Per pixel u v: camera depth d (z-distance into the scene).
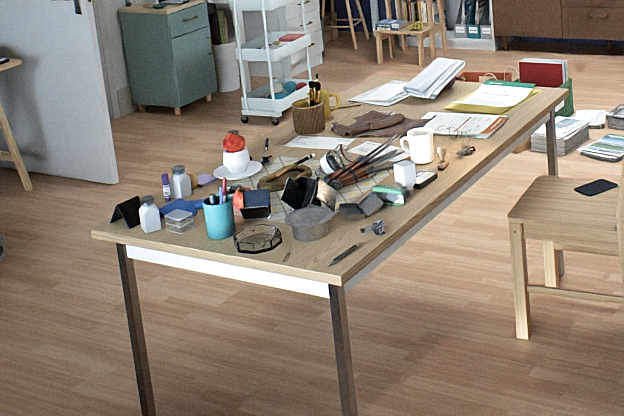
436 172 3.092
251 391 3.336
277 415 3.191
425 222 2.954
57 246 4.635
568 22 6.998
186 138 6.024
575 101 6.056
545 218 3.387
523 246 3.439
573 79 6.508
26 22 5.408
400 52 7.599
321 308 3.844
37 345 3.760
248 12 7.202
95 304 4.040
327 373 3.401
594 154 5.101
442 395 3.218
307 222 2.711
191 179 3.118
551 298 3.763
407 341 3.556
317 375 3.395
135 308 2.957
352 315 3.770
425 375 3.337
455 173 3.070
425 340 3.552
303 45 6.284
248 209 2.808
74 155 5.445
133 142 6.039
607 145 5.207
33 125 5.561
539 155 5.227
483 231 4.387
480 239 4.311
